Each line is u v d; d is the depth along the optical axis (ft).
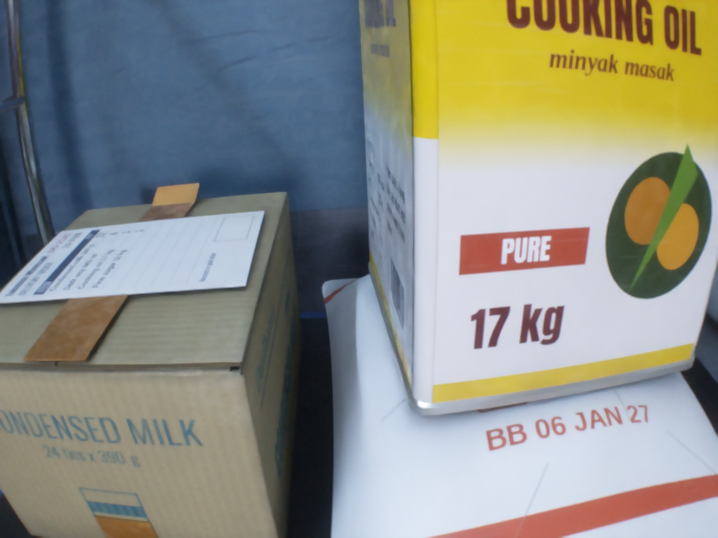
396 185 1.081
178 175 2.408
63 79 2.164
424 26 0.767
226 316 1.055
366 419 1.244
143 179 2.410
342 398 1.470
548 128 0.847
